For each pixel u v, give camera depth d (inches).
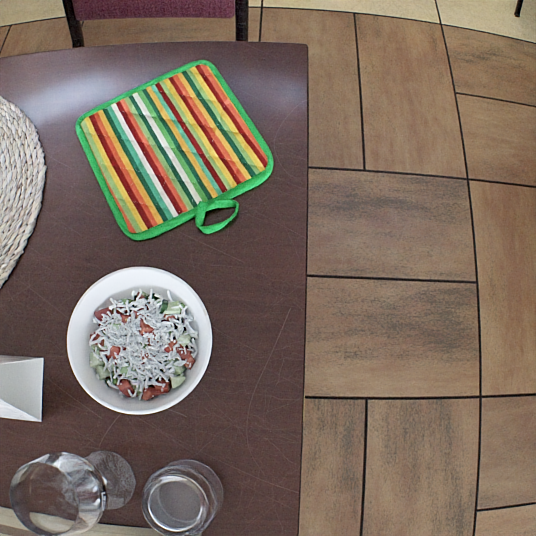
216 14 38.40
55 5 64.87
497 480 49.07
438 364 52.32
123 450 21.89
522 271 54.96
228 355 23.03
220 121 25.78
